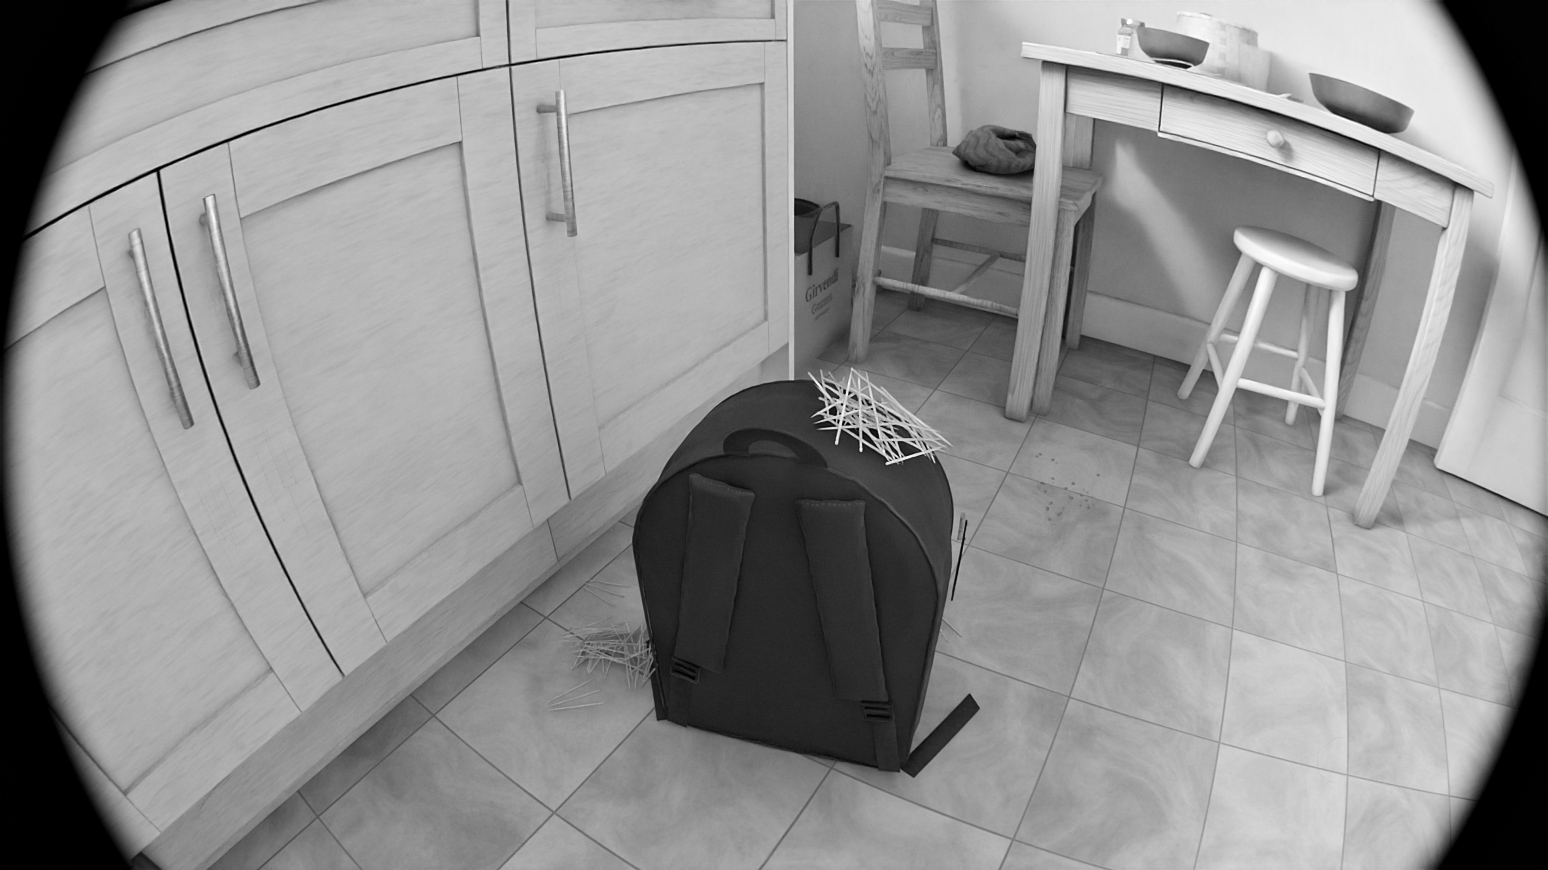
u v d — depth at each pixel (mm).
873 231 1450
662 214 954
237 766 512
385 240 595
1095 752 742
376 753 722
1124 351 1705
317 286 541
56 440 319
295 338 533
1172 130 988
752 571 628
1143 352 1703
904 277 1995
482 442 783
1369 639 812
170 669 444
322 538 599
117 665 386
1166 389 1530
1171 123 983
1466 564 905
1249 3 1141
